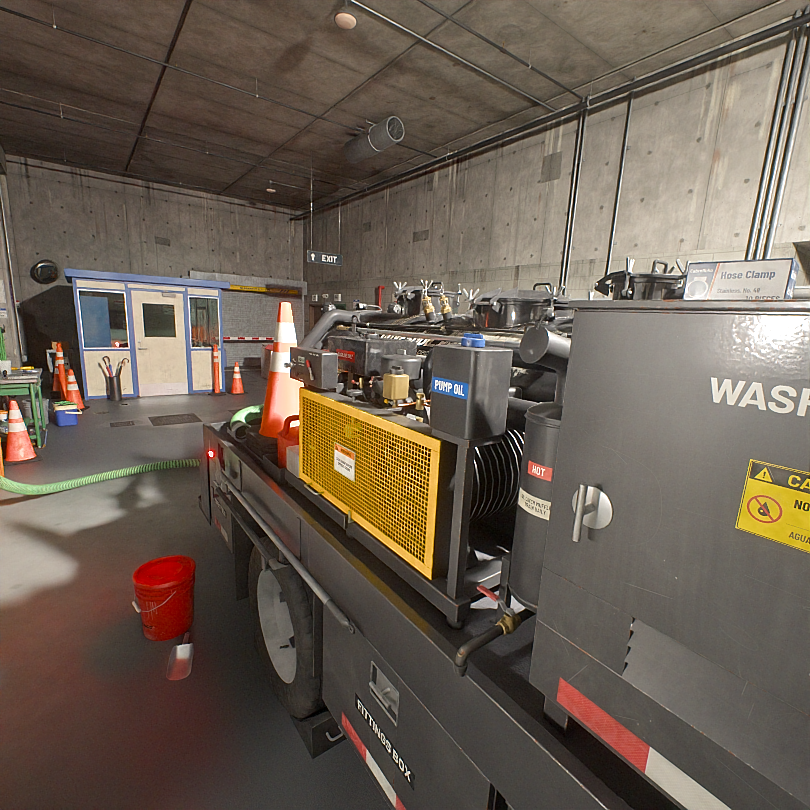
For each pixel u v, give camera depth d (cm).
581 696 72.9
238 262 1400.5
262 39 556.9
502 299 192.9
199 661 230.6
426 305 237.5
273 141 888.1
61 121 839.2
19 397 835.1
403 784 114.3
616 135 631.9
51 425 656.6
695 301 54.0
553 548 75.0
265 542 204.0
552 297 184.8
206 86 681.2
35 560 313.4
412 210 1019.3
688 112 557.5
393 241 1089.5
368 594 118.8
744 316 50.8
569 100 672.3
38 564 308.8
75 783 169.3
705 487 55.5
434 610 113.5
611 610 67.3
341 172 1062.7
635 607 64.2
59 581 291.1
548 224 733.8
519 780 79.1
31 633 244.5
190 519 385.1
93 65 636.8
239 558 242.3
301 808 164.4
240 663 230.6
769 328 49.0
